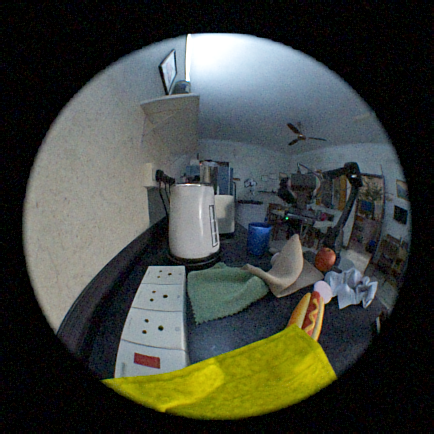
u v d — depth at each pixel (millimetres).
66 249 56
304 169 2986
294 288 181
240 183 3560
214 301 183
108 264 152
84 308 52
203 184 265
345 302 88
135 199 299
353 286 103
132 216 285
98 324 62
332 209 2108
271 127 1871
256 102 1106
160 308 124
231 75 532
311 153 2438
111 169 161
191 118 311
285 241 2522
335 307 101
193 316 150
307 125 1266
